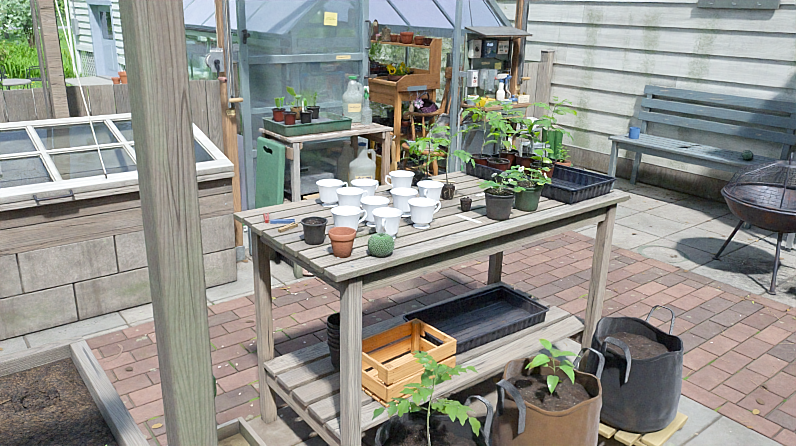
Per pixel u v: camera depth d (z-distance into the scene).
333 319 2.199
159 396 2.444
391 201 2.214
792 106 4.534
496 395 2.507
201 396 0.922
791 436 2.311
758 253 4.063
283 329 2.969
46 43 3.278
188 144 0.809
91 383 1.566
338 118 3.637
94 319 3.010
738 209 3.542
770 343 2.958
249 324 3.002
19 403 1.534
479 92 4.668
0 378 1.631
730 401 2.511
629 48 5.502
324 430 1.948
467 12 4.900
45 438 1.414
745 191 3.862
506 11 6.489
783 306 3.335
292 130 3.313
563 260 3.867
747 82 4.782
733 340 2.977
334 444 1.911
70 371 1.667
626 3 5.447
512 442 1.851
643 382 2.061
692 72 5.098
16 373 1.659
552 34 6.096
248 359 2.711
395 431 1.751
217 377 2.575
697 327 3.090
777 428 2.352
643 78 5.446
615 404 2.114
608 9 5.587
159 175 0.797
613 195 2.357
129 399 2.431
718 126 4.945
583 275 3.657
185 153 0.810
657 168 5.487
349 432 1.806
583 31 5.825
